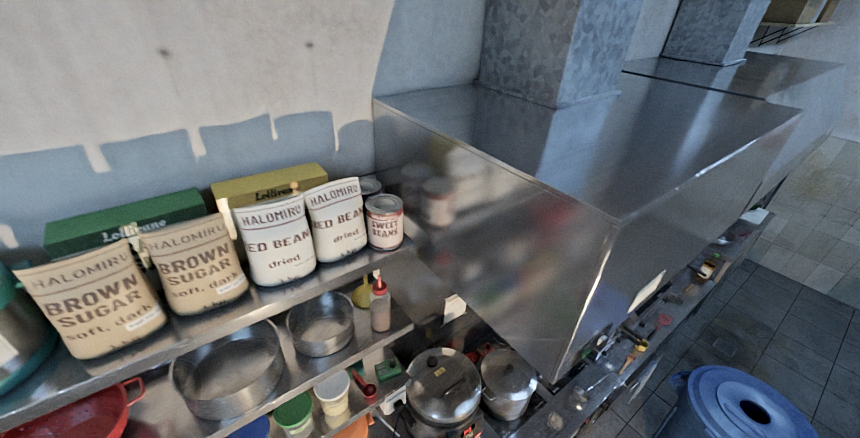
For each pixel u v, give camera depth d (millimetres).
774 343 3143
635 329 2399
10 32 573
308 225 864
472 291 884
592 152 728
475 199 767
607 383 1991
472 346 2158
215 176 862
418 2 968
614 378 2129
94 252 607
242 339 1081
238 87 803
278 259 785
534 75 1020
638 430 2464
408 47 1013
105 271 615
